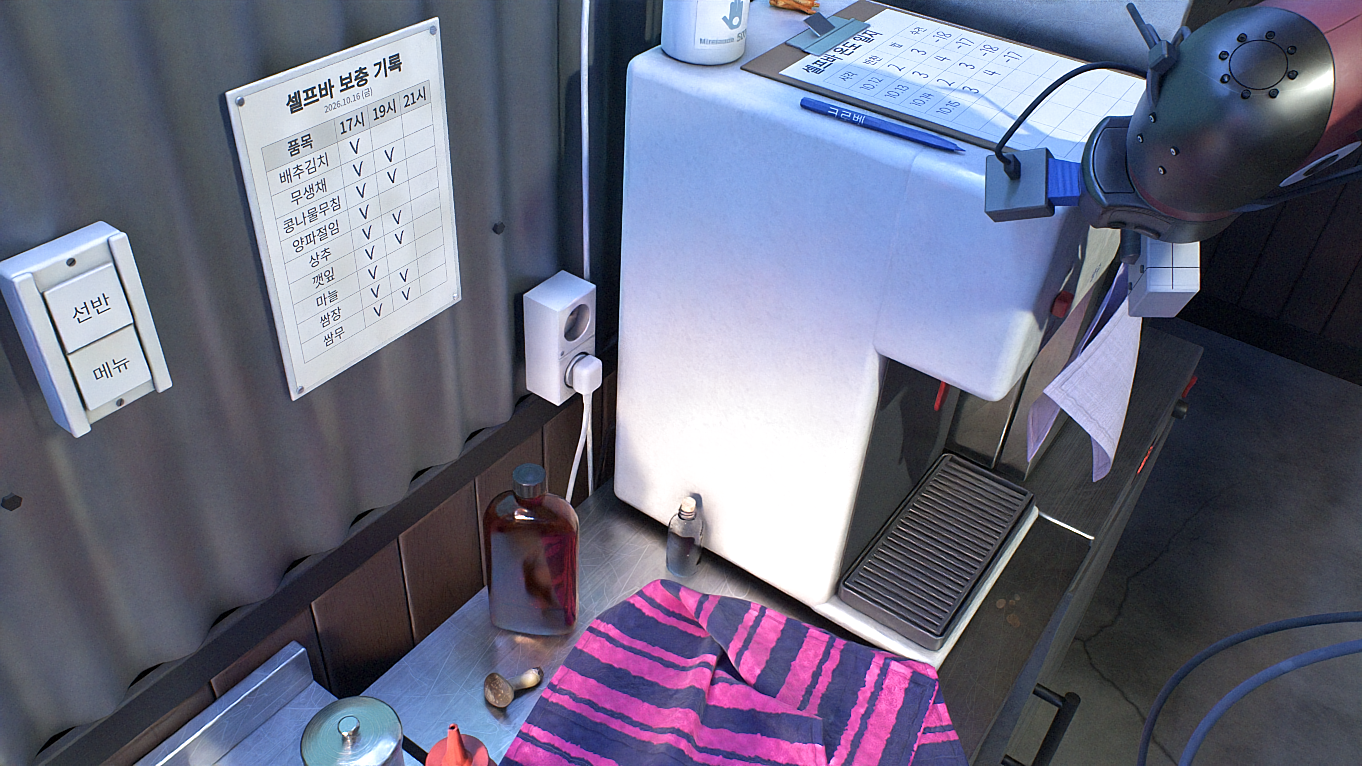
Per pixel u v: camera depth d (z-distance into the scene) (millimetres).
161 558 821
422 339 983
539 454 1223
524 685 1068
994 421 1301
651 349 1102
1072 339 1187
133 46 642
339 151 795
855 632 1134
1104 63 668
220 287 781
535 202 1034
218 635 910
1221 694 2102
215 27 680
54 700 810
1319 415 2805
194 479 834
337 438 951
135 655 864
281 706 986
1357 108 559
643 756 1019
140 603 837
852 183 861
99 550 790
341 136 790
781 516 1111
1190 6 956
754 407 1055
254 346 829
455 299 975
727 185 938
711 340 1044
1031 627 1177
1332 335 2892
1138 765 571
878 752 1035
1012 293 825
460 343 1042
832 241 901
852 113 854
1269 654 2185
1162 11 970
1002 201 731
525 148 995
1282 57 545
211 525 868
